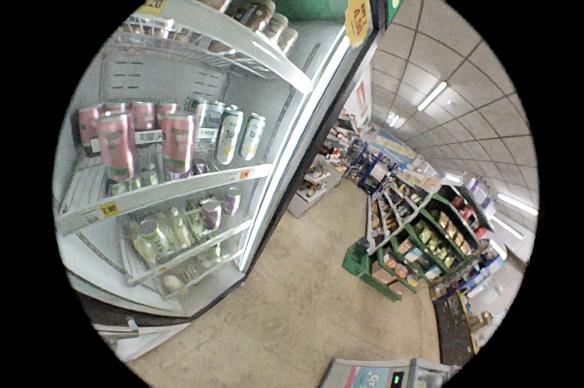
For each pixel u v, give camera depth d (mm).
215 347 417
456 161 1879
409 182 2235
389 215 2303
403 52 731
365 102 2582
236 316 701
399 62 952
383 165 5226
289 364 477
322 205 2796
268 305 893
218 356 367
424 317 1043
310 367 475
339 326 883
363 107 2749
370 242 2127
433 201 1119
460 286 973
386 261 1309
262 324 727
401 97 1776
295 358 534
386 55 983
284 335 699
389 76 1423
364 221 3108
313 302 1063
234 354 430
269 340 625
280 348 588
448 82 589
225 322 620
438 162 3017
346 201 3609
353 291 1321
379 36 132
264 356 493
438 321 878
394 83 1518
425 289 1714
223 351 417
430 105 1283
